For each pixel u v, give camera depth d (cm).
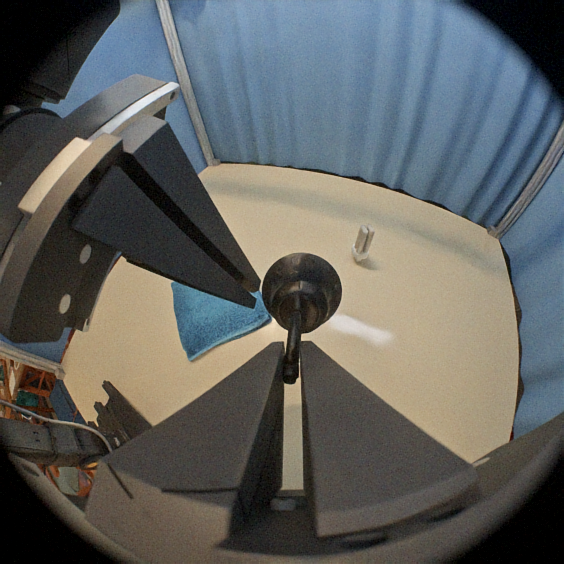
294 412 29.2
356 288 40.3
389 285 39.8
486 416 21.1
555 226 18.4
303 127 52.7
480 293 35.6
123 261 51.9
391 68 26.7
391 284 39.9
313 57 31.4
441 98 26.7
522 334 26.4
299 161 64.6
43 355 28.2
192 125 59.0
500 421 19.2
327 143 55.1
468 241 44.2
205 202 6.7
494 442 17.1
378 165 54.1
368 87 34.6
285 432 27.4
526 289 29.1
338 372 5.1
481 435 19.3
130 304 43.1
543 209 22.5
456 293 36.7
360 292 39.7
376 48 24.0
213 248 7.8
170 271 5.5
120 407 27.1
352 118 43.9
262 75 40.1
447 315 34.5
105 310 42.8
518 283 32.6
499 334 29.3
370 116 42.3
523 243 32.7
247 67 37.7
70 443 10.6
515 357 25.2
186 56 35.1
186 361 35.0
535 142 16.5
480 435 19.4
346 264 43.5
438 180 46.7
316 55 30.7
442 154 38.8
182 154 5.2
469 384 26.0
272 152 65.9
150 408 29.7
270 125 55.6
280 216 53.4
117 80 25.1
